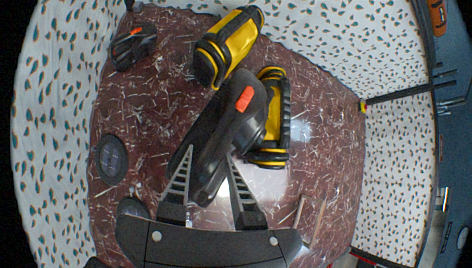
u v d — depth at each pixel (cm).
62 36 12.3
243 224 10.0
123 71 46.3
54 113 16.6
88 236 32.1
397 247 54.6
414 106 62.1
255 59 71.0
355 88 99.6
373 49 56.5
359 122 105.8
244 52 54.7
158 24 53.9
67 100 23.2
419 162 54.5
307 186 78.5
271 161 48.5
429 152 46.3
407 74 54.6
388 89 81.4
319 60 83.1
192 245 6.9
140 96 50.8
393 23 35.0
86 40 25.8
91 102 39.3
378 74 73.2
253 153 50.0
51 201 12.2
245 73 24.8
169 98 55.6
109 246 38.5
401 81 65.0
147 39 43.7
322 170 83.7
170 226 7.3
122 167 44.3
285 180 73.1
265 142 46.8
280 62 76.6
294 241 9.2
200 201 20.4
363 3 36.6
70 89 23.7
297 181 75.9
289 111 45.4
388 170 81.8
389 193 77.1
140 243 5.5
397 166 73.9
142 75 51.3
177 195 10.1
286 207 72.6
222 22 45.6
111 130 45.0
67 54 17.5
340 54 71.9
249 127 23.6
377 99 95.7
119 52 40.5
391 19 34.0
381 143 92.4
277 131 47.7
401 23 31.4
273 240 8.8
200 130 23.4
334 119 90.8
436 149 38.2
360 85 93.4
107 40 41.0
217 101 25.9
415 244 39.2
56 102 17.1
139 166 49.4
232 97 20.6
